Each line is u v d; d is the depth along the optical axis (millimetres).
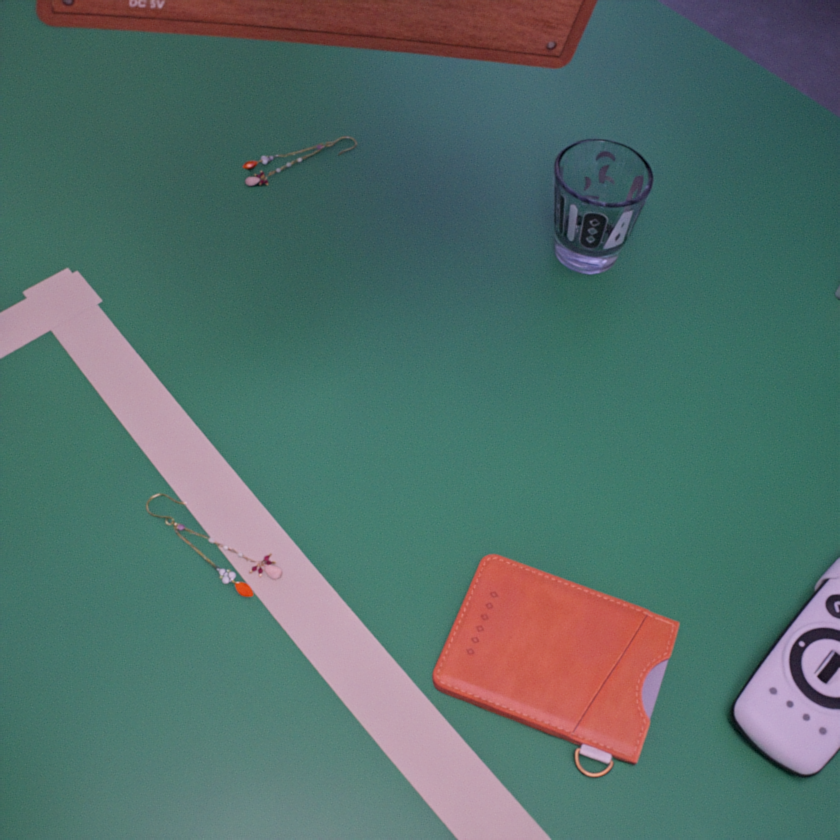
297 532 470
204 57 670
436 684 425
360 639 441
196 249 569
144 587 452
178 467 488
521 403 516
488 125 637
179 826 393
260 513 475
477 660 430
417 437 502
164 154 613
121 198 590
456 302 553
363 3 330
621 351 537
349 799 402
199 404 509
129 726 415
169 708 420
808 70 2008
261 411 508
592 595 449
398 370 525
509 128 636
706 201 606
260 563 460
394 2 331
